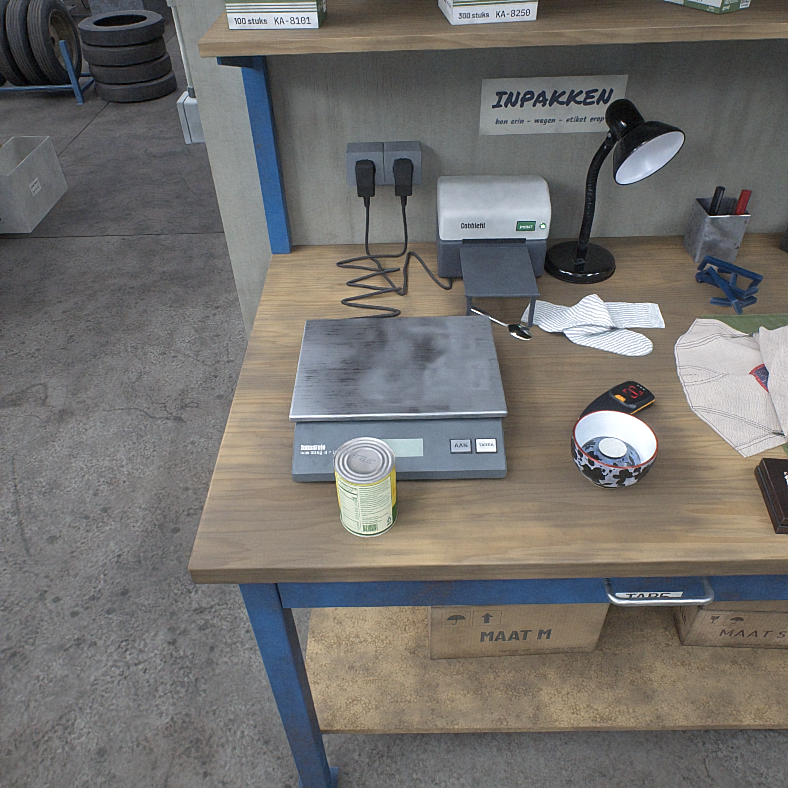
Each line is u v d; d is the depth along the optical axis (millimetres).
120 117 4735
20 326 2814
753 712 1329
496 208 1203
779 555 809
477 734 1526
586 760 1478
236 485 919
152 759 1507
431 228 1403
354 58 1188
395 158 1251
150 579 1862
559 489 897
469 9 927
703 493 884
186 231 3410
